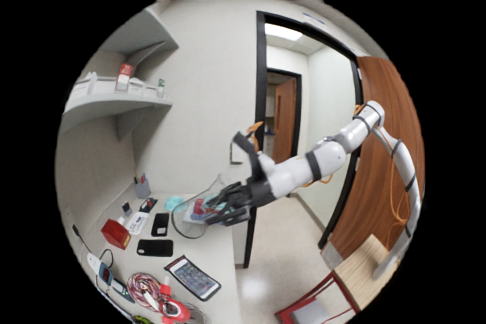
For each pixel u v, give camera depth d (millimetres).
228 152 736
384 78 272
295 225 1745
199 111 645
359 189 816
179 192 791
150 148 678
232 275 341
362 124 260
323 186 1653
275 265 1168
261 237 1566
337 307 396
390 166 475
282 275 1038
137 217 519
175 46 458
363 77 539
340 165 259
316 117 1739
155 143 673
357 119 277
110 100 176
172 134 669
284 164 297
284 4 320
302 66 1634
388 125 443
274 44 1449
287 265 1150
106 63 178
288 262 1186
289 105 2110
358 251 317
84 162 248
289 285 909
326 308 473
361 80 610
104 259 209
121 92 213
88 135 258
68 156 118
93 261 79
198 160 735
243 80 609
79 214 169
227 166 763
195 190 796
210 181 785
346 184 1015
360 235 706
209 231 523
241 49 539
